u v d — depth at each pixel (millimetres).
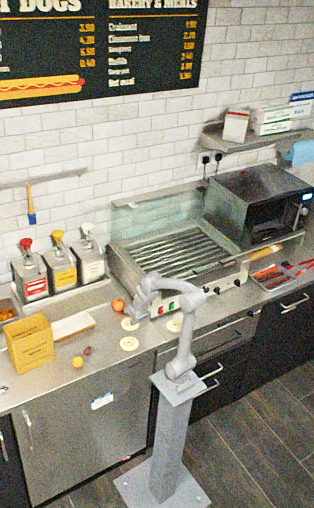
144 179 2284
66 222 2173
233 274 2175
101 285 2184
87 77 1810
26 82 1694
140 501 2284
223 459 2511
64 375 1752
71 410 1859
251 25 2123
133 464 2452
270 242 2442
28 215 1982
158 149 2227
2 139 1782
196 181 2298
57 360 1810
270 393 2898
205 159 2391
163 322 2026
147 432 2375
